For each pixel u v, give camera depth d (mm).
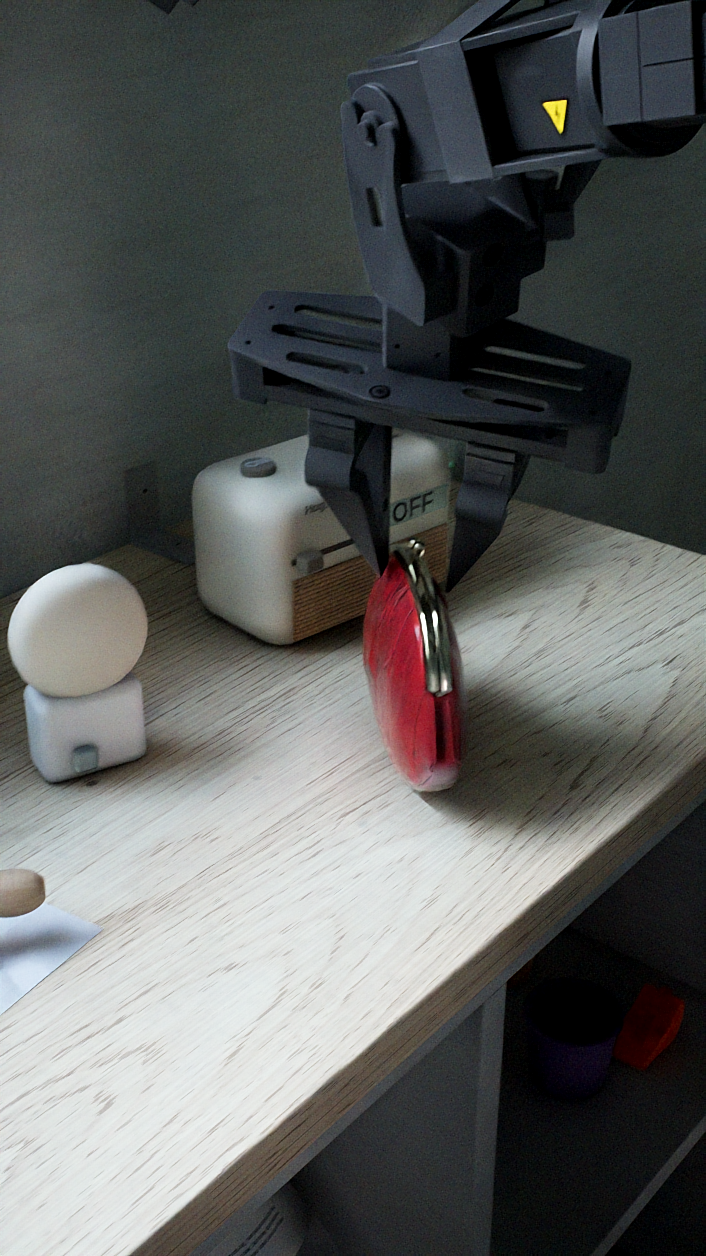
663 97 372
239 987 526
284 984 528
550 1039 839
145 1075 488
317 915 562
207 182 850
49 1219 436
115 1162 456
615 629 770
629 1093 870
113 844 602
